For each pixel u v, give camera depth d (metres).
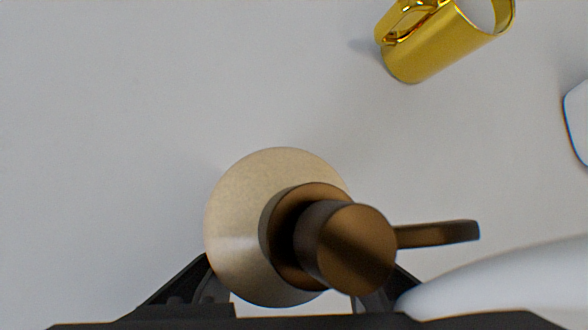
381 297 0.073
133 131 0.195
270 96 0.233
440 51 0.224
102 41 0.198
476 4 0.239
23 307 0.162
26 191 0.171
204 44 0.221
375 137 0.261
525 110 0.338
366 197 0.248
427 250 0.260
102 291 0.176
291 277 0.062
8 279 0.162
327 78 0.254
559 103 0.363
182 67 0.213
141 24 0.208
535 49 0.364
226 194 0.088
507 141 0.319
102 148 0.188
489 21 0.232
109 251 0.180
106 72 0.196
